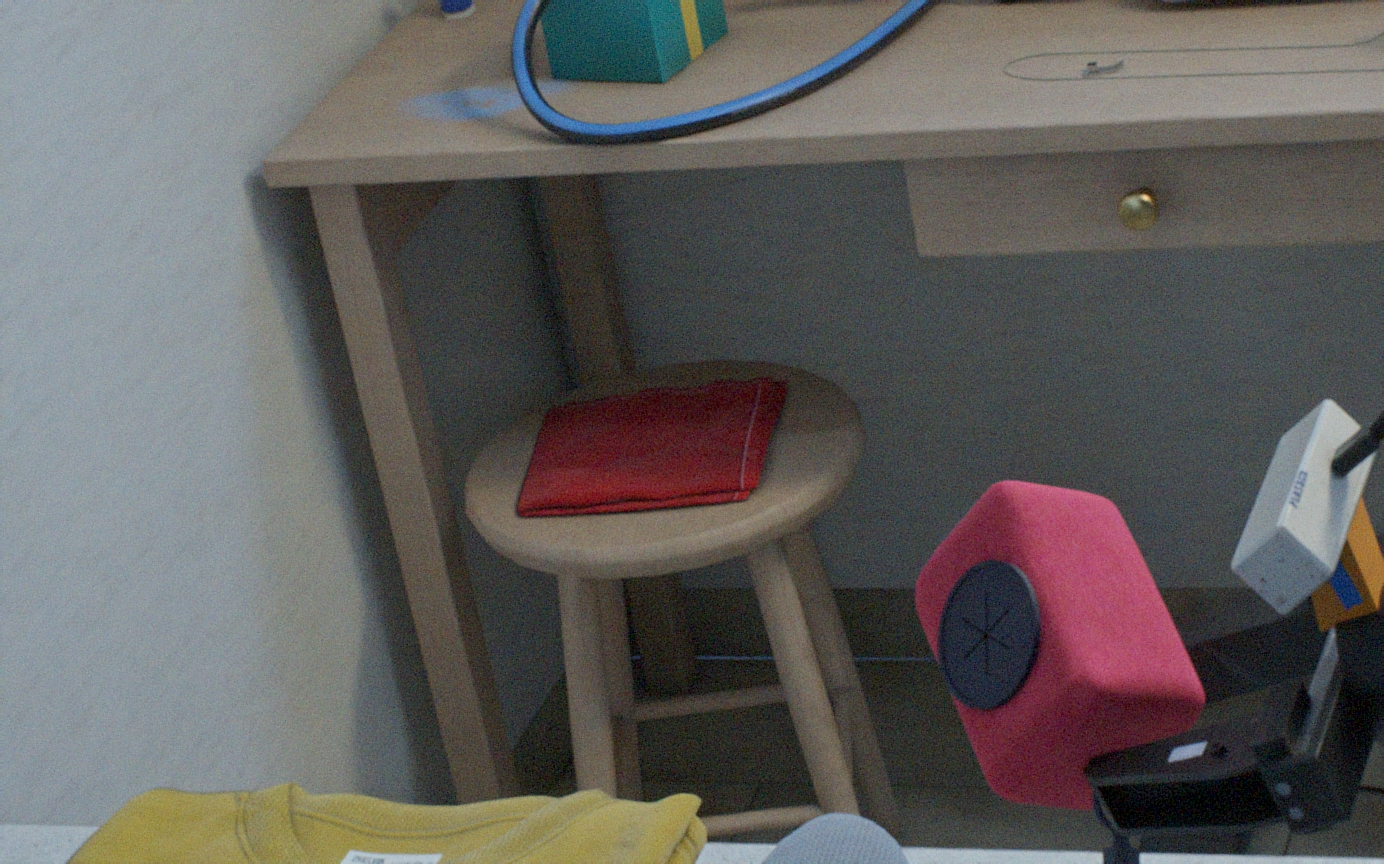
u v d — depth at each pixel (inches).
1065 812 120.33
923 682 129.66
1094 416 124.33
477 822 63.30
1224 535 124.95
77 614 97.16
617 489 107.39
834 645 116.45
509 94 107.15
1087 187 99.24
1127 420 124.00
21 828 68.61
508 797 116.37
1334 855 115.22
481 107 106.65
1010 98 99.74
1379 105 94.62
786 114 101.69
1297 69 97.90
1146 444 124.21
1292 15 101.60
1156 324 121.93
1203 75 98.68
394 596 115.93
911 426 126.77
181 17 103.28
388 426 110.27
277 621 108.20
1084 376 123.72
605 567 105.23
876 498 128.62
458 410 120.91
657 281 127.19
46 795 95.45
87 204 98.09
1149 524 125.67
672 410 111.55
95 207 98.49
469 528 121.57
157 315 101.64
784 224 124.54
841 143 99.82
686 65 106.74
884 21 105.36
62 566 96.48
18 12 94.89
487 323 123.30
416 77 110.05
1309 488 46.58
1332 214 97.36
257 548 107.08
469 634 113.74
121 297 99.75
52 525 96.03
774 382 112.69
